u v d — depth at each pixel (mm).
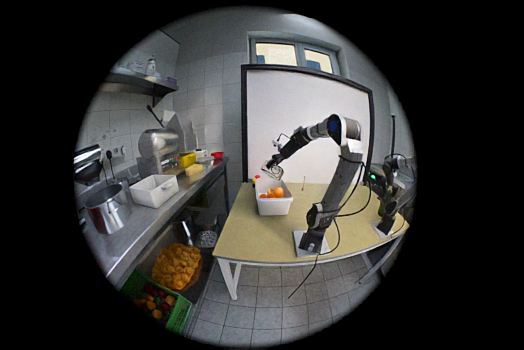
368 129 699
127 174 657
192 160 861
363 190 766
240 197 784
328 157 868
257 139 914
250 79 755
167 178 509
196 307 446
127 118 588
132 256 191
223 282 798
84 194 270
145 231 264
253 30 697
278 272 880
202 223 1279
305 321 376
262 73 725
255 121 869
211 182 863
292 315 460
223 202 1447
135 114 658
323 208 318
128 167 675
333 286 598
